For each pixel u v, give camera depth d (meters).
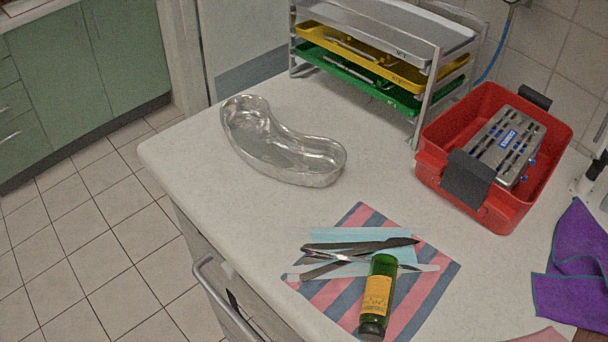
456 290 0.452
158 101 2.187
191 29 1.784
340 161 0.584
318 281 0.461
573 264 0.445
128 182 1.794
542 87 0.652
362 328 0.393
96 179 1.804
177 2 1.639
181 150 0.621
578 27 0.535
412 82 0.557
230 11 1.847
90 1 1.495
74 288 1.376
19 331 1.211
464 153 0.481
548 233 0.511
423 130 0.536
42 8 1.326
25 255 1.461
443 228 0.519
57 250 1.496
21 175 1.733
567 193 0.566
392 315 0.429
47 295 1.338
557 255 0.474
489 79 0.740
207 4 1.718
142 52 1.867
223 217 0.527
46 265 1.437
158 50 1.931
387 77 0.589
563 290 0.438
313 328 0.420
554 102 0.647
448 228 0.519
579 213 0.511
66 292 1.359
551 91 0.641
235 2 1.838
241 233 0.509
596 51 0.530
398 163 0.608
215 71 1.995
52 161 1.849
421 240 0.504
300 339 0.546
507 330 0.409
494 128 0.607
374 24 0.632
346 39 0.683
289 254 0.488
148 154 0.615
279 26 2.173
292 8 0.668
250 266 0.476
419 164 0.559
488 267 0.474
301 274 0.457
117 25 1.673
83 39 1.580
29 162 1.683
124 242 1.550
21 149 1.613
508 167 0.549
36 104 1.565
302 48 0.739
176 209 0.730
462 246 0.498
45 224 1.591
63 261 1.460
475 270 0.471
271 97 0.728
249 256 0.485
